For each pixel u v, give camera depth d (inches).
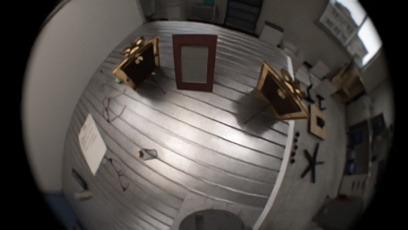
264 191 11.34
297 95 7.11
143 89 16.78
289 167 36.28
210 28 23.99
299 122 43.99
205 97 16.31
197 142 13.97
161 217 9.61
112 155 12.47
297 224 21.91
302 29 40.26
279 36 45.90
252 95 16.62
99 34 14.70
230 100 16.73
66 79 9.97
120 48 22.31
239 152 13.53
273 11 41.78
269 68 8.49
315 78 56.24
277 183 11.73
